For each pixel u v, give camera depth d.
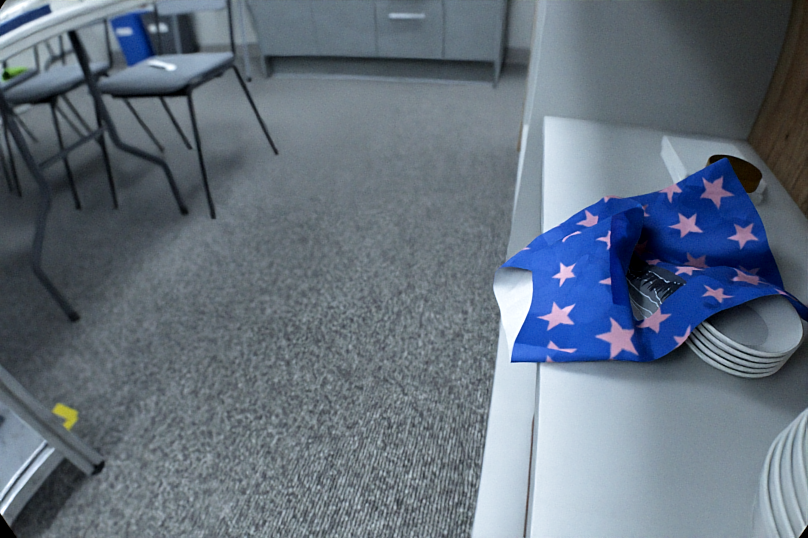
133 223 1.414
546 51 0.675
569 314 0.364
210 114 2.194
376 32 2.287
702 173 0.399
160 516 0.689
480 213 1.382
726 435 0.285
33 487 0.606
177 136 1.989
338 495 0.724
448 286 1.123
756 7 0.534
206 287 1.151
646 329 0.344
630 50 0.637
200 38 3.166
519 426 0.692
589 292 0.360
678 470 0.269
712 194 0.394
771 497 0.192
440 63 2.367
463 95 2.248
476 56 2.231
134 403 0.870
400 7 2.158
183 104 2.358
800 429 0.189
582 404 0.315
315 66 2.566
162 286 1.159
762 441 0.277
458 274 1.158
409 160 1.686
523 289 0.431
